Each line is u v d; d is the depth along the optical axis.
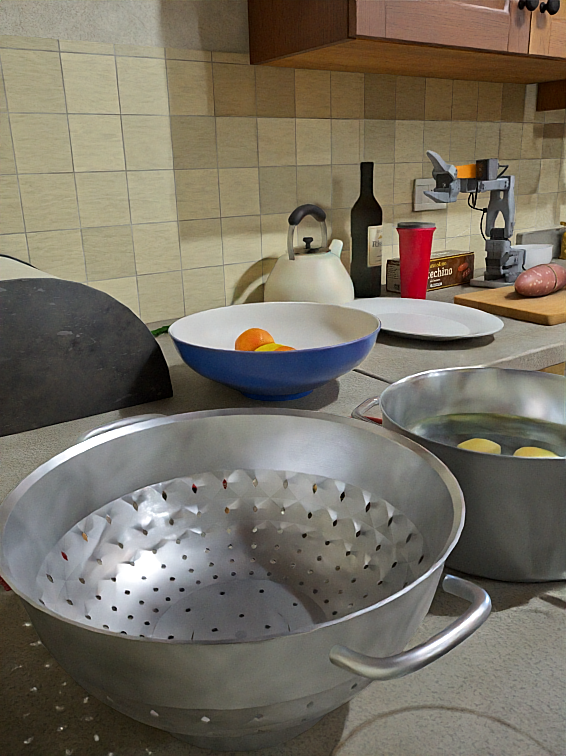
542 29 1.318
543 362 1.090
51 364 0.789
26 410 0.785
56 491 0.411
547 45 1.338
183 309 1.374
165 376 0.881
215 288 1.406
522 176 1.900
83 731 0.364
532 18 1.294
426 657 0.248
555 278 1.367
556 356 1.108
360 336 0.932
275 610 0.426
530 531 0.463
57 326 0.782
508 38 1.269
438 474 0.388
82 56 1.143
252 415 0.490
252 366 0.764
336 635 0.268
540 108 1.846
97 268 1.248
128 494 0.463
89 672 0.285
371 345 0.834
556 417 0.618
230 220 1.387
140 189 1.259
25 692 0.393
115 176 1.226
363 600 0.417
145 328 0.848
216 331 0.984
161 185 1.282
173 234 1.321
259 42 1.284
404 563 0.410
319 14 1.127
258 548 0.477
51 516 0.403
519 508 0.459
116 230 1.252
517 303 1.314
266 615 0.420
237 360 0.764
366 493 0.458
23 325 0.759
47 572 0.385
